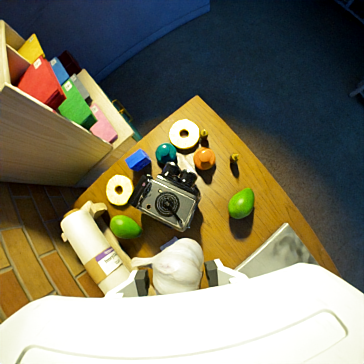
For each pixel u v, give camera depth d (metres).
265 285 0.071
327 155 1.178
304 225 0.343
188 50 1.421
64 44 0.925
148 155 0.401
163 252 0.123
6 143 0.245
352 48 1.231
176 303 0.069
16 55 0.259
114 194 0.387
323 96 1.228
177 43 1.446
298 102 1.252
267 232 0.352
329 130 1.194
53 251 0.344
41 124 0.287
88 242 0.302
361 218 1.077
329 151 1.178
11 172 0.304
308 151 1.202
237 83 1.329
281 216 0.352
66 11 0.720
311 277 0.066
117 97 1.444
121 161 0.408
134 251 0.381
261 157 1.244
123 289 0.095
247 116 1.289
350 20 1.266
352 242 1.068
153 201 0.297
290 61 1.298
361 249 1.045
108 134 0.578
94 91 0.630
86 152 0.491
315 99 1.235
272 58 1.321
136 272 0.117
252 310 0.057
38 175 0.393
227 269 0.107
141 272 0.117
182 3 1.220
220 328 0.051
